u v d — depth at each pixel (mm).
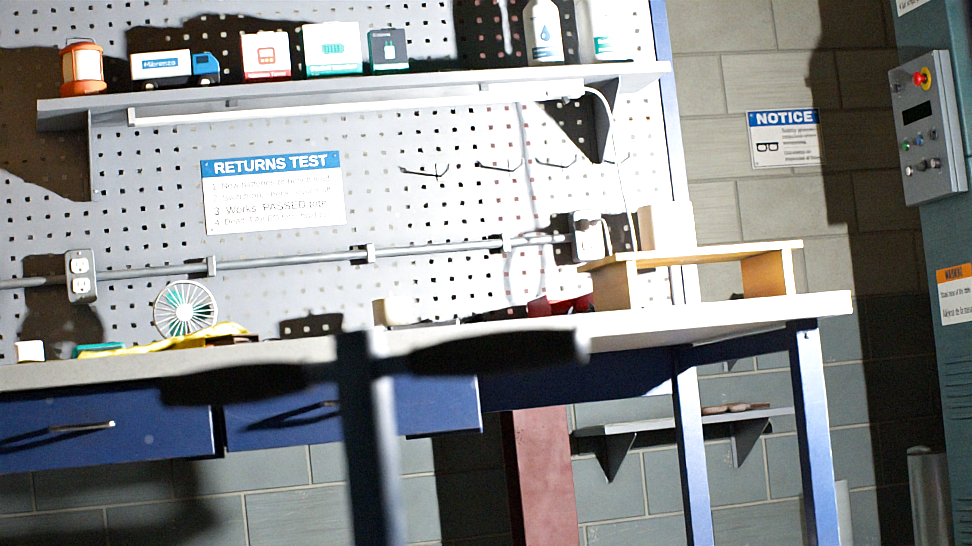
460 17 3785
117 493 5239
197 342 3029
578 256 3752
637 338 3289
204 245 3630
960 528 4862
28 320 3540
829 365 5770
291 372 1372
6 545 5155
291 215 3672
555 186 3802
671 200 3857
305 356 2942
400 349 2977
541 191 3794
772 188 5766
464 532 5459
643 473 5603
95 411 2889
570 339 1276
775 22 5817
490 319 3749
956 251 4764
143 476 5260
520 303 3765
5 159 3553
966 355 4759
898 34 4959
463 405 3024
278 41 3552
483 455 5490
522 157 3791
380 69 3596
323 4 3722
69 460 2874
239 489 5320
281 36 3554
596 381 3768
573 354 1278
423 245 3707
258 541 5321
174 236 3618
